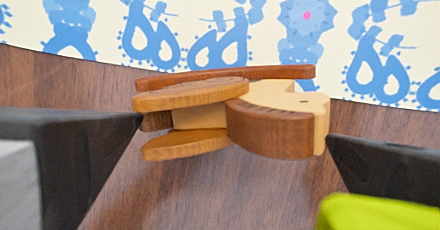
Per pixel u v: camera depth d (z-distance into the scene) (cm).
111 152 7.9
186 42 16.3
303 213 18.2
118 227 18.8
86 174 6.6
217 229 18.6
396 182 6.3
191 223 18.6
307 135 7.3
